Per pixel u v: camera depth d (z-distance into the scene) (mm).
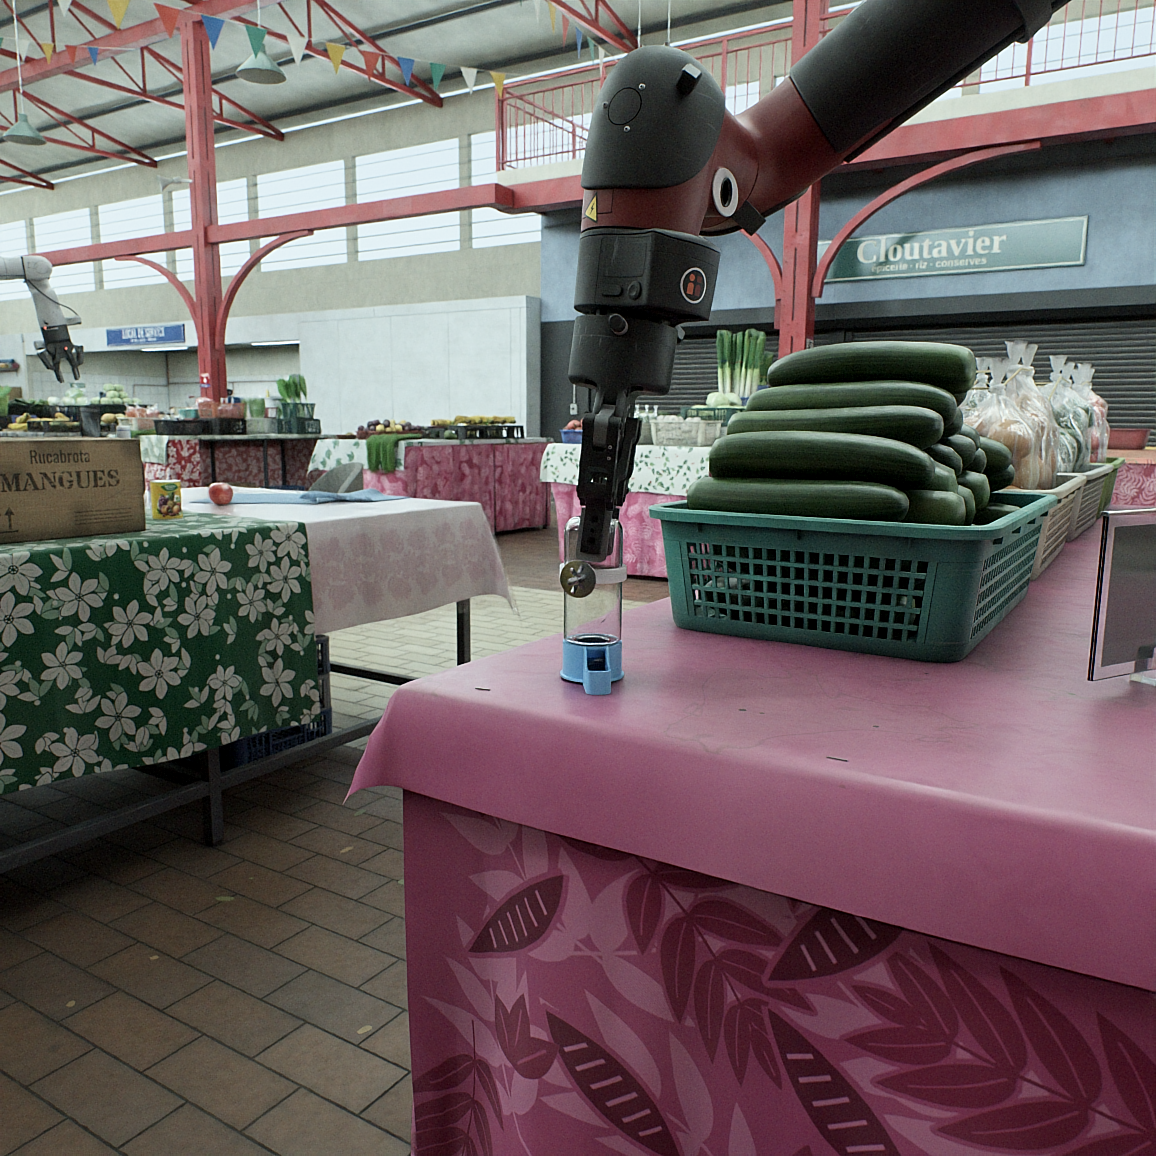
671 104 636
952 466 896
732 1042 609
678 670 759
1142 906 461
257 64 10202
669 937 620
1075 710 660
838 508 805
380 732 714
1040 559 1196
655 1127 646
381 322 15120
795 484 836
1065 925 479
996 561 845
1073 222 10212
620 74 650
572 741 632
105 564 2088
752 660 790
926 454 811
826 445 832
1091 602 1060
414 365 14880
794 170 753
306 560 2558
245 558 2396
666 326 674
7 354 20958
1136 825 474
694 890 607
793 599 839
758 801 563
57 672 2003
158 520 2563
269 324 16471
